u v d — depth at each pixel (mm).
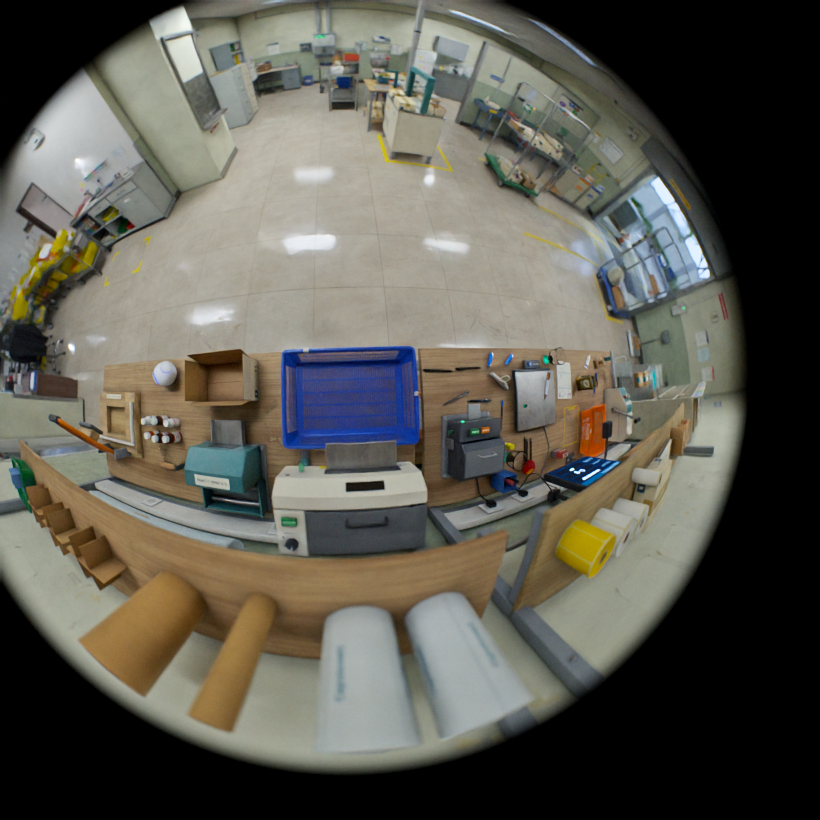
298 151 2145
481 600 217
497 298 1873
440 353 920
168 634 100
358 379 901
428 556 236
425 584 228
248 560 232
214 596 217
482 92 1446
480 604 216
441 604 200
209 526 659
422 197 2024
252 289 1860
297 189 2026
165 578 198
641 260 1046
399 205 1998
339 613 212
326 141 2182
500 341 1818
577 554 168
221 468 676
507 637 162
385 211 1982
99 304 1872
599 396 898
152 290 1875
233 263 1898
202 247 1932
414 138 1736
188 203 2041
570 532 216
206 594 217
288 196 2010
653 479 152
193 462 680
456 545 246
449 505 917
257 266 1890
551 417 840
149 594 145
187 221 1993
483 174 2149
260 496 765
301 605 221
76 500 223
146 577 211
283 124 2297
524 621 166
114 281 1910
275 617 215
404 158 2133
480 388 903
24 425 652
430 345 1806
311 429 876
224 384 893
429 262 1906
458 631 138
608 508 228
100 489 649
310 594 225
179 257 1922
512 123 1227
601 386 906
